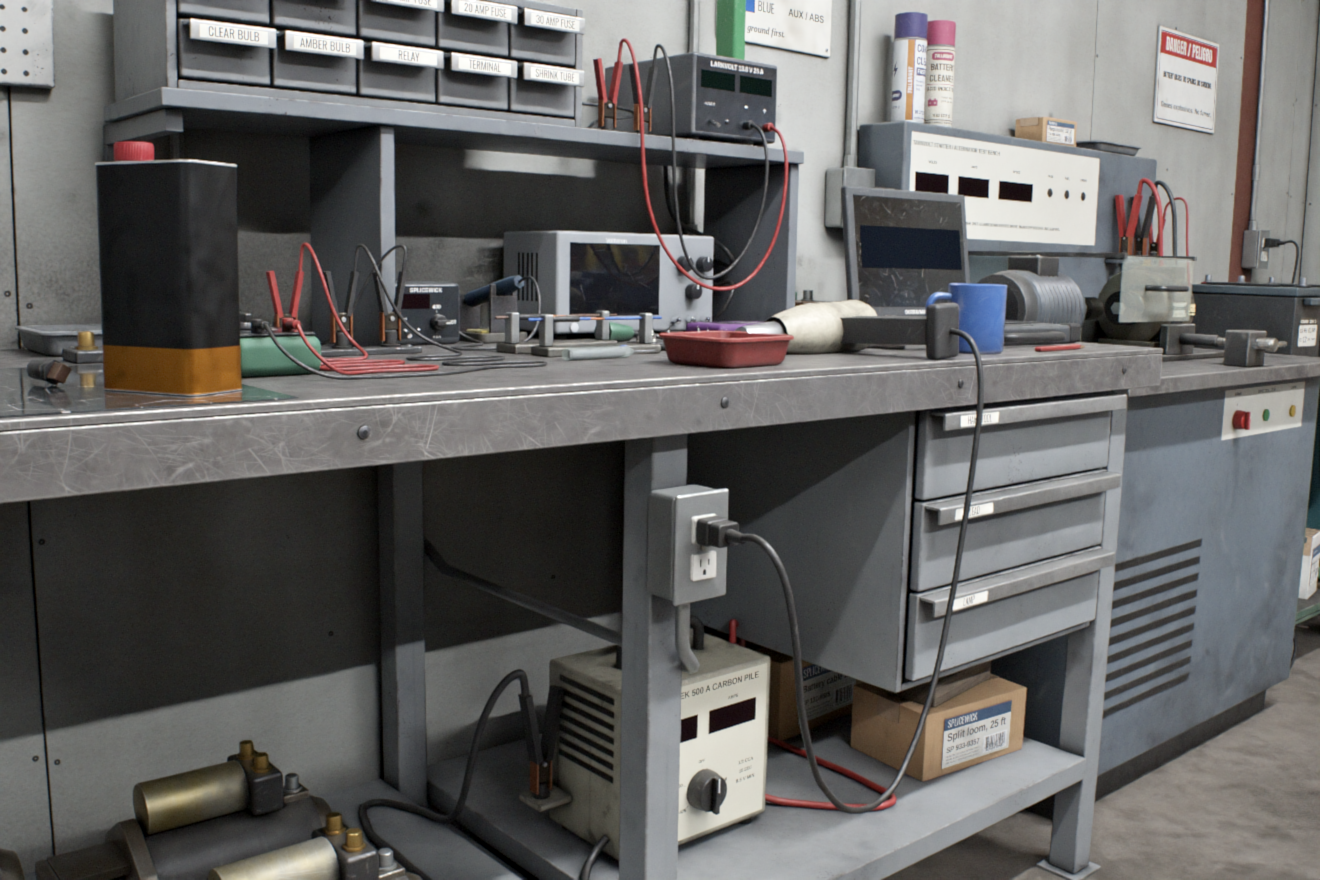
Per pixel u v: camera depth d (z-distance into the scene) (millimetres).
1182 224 3326
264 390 1039
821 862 1617
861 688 1981
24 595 1511
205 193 977
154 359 994
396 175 1776
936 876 2016
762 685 1696
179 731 1665
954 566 1523
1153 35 3109
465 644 1958
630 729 1357
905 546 1605
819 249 2381
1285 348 2918
